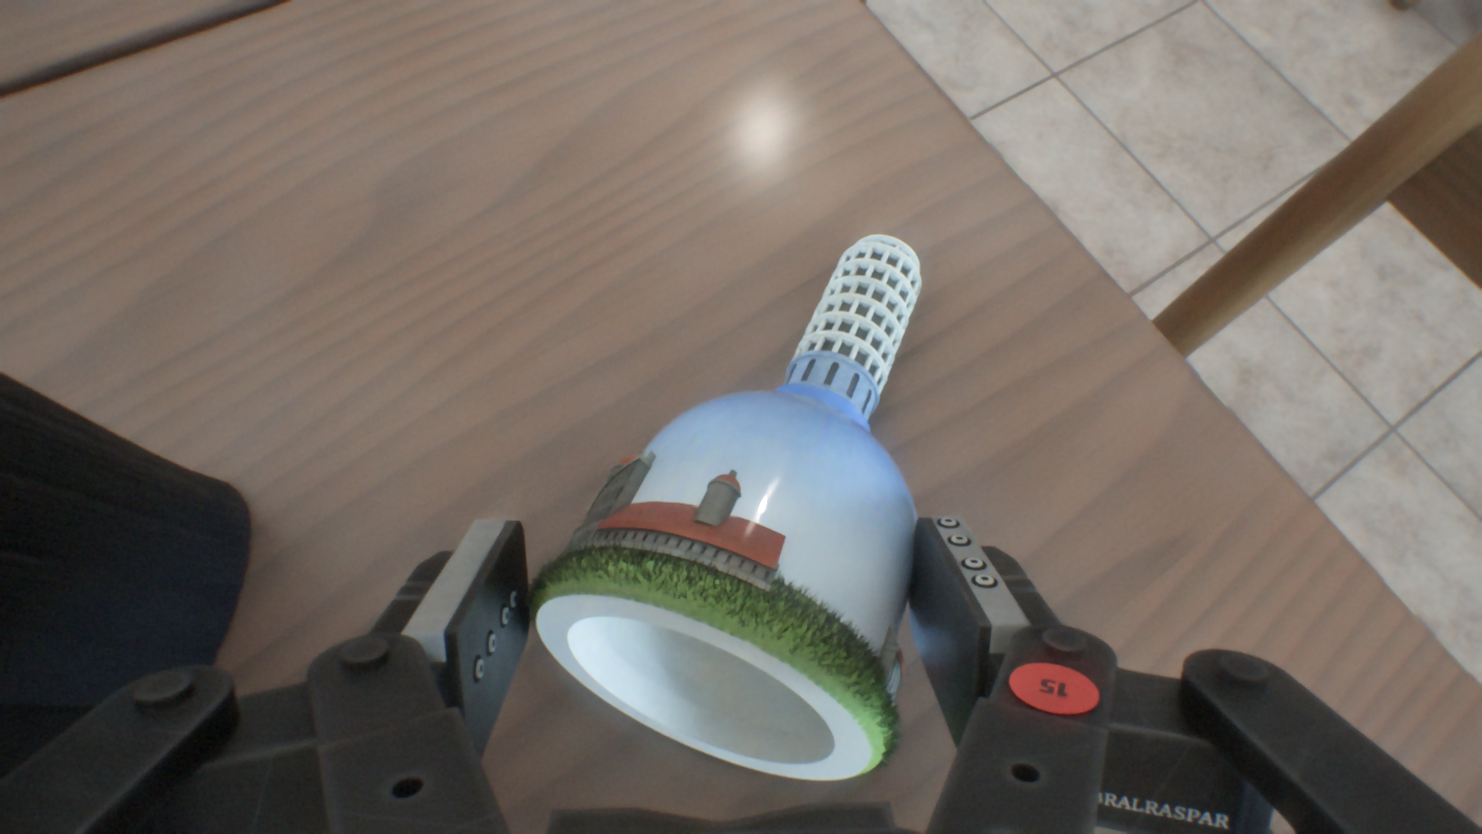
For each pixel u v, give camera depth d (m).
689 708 0.160
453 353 0.192
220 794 0.089
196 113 0.207
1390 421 1.143
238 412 0.180
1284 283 1.209
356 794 0.070
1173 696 0.101
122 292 0.187
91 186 0.196
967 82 1.275
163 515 0.141
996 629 0.109
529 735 0.164
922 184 0.227
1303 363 1.160
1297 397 1.138
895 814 0.167
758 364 0.201
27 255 0.187
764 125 0.228
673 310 0.203
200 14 0.219
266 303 0.191
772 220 0.217
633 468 0.140
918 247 0.219
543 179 0.213
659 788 0.164
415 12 0.227
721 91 0.231
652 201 0.214
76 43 0.210
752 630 0.115
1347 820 0.076
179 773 0.083
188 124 0.205
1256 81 1.357
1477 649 1.032
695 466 0.136
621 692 0.155
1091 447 0.204
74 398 0.177
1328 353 1.172
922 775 0.171
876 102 0.236
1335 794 0.079
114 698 0.089
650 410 0.193
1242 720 0.089
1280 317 1.185
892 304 0.189
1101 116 1.284
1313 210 0.453
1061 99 1.287
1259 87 1.353
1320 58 1.397
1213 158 1.282
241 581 0.165
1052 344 0.214
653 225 0.212
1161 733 0.095
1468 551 1.082
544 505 0.182
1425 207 0.419
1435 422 1.152
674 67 0.232
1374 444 1.125
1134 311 0.221
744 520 0.127
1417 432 1.142
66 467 0.119
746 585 0.119
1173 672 0.186
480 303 0.197
